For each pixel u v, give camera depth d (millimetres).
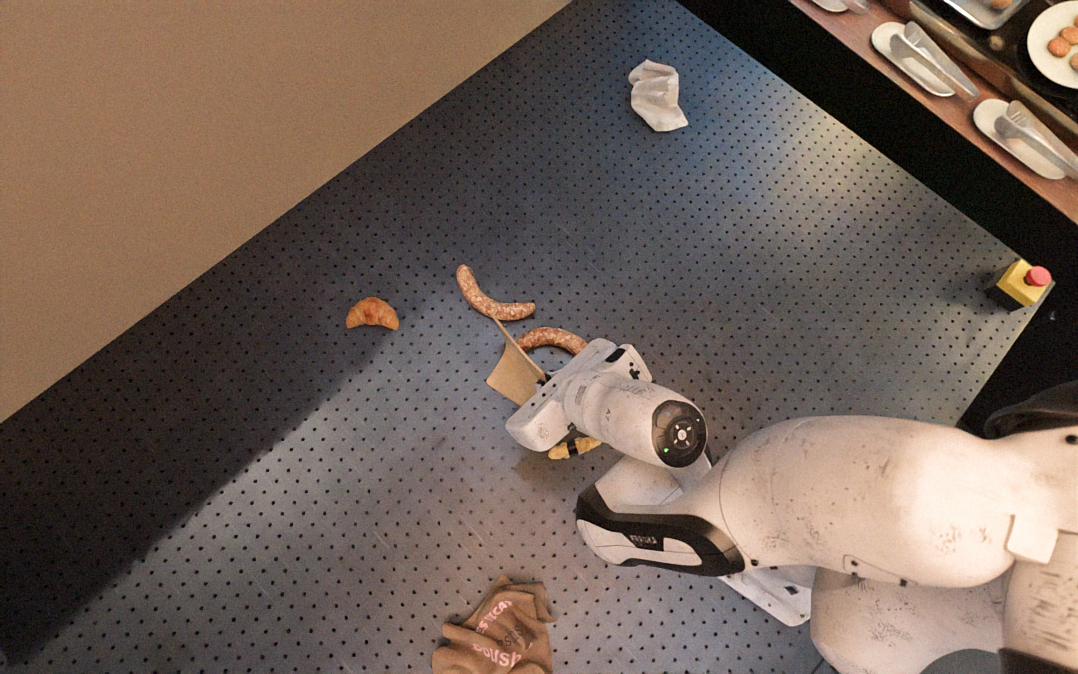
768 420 949
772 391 967
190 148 787
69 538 835
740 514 390
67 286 797
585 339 980
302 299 978
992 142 1165
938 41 1233
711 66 1199
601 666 815
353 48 877
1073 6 1226
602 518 541
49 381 897
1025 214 1174
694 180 1101
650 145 1123
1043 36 1195
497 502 883
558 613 836
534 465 905
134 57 647
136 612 808
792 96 1183
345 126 987
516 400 934
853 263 1058
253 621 812
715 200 1088
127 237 814
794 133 1152
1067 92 1162
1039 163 1146
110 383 913
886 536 288
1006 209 1198
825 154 1138
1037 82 1167
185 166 801
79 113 645
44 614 801
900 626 471
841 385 977
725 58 1208
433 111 1123
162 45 660
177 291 968
